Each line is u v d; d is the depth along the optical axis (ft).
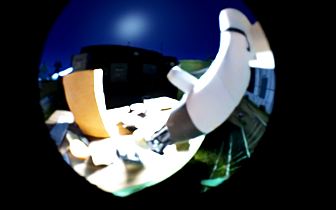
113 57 9.897
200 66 2.787
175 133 0.235
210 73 0.201
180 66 3.625
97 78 0.825
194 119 0.188
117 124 1.168
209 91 0.171
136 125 1.117
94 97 0.584
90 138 0.337
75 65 2.709
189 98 0.251
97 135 0.540
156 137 0.368
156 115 1.780
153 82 16.987
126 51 11.205
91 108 0.537
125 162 0.272
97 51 7.321
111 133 0.822
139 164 0.305
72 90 0.291
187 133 0.197
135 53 11.976
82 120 0.370
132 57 11.768
